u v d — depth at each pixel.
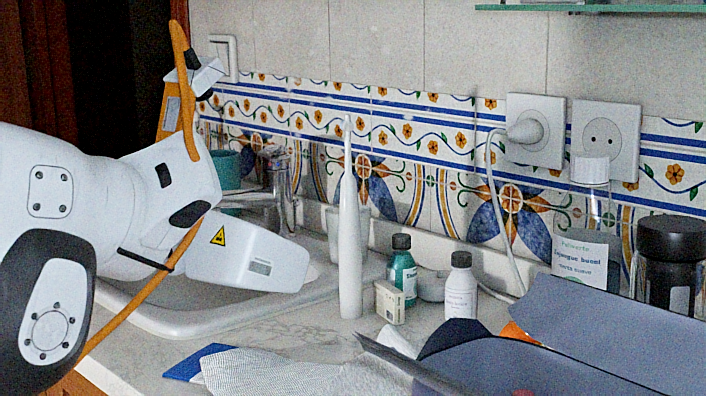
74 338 0.581
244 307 1.026
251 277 0.665
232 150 1.439
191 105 0.696
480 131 1.093
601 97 0.951
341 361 0.902
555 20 0.980
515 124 1.003
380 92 1.224
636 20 0.904
